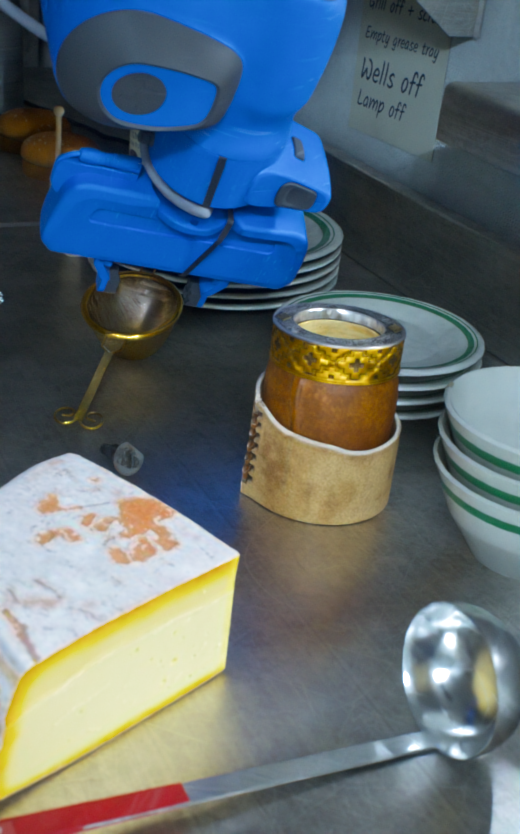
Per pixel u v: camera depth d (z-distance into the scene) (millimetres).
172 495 779
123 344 914
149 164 797
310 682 619
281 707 598
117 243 847
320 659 637
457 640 604
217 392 932
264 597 684
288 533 751
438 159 1148
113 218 828
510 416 773
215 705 594
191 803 520
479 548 724
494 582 724
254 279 895
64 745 537
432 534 768
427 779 562
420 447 880
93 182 800
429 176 1165
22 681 496
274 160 776
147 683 569
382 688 620
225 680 613
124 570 560
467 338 949
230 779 536
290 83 707
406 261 1174
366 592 700
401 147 1202
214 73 675
